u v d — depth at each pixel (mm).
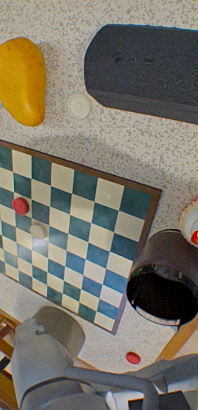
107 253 385
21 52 254
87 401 109
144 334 439
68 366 129
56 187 375
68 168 349
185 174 284
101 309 453
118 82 221
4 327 1413
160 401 95
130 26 224
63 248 428
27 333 202
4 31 306
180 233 303
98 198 348
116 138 303
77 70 288
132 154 303
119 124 294
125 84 219
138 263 274
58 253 440
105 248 383
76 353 488
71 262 434
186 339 396
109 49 213
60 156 353
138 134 289
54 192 381
